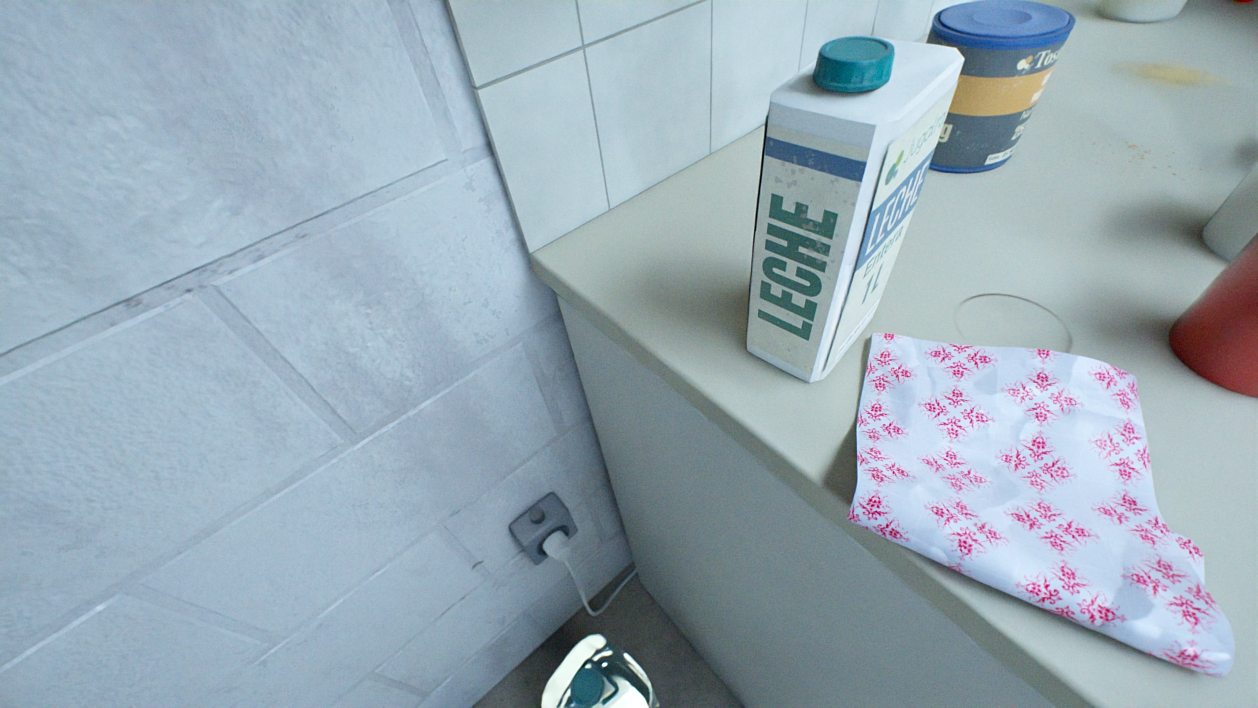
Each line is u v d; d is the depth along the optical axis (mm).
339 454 480
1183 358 324
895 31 680
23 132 251
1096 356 336
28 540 348
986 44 416
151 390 347
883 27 657
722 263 442
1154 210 427
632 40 430
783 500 346
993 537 246
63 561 370
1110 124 524
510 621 916
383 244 398
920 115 232
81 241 286
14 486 326
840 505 292
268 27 288
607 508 925
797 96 233
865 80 217
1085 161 485
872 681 399
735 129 577
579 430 724
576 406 687
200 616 476
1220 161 462
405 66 342
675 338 389
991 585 243
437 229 420
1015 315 367
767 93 579
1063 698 232
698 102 517
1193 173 455
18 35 235
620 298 426
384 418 491
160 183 294
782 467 321
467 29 344
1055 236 419
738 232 470
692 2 448
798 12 541
